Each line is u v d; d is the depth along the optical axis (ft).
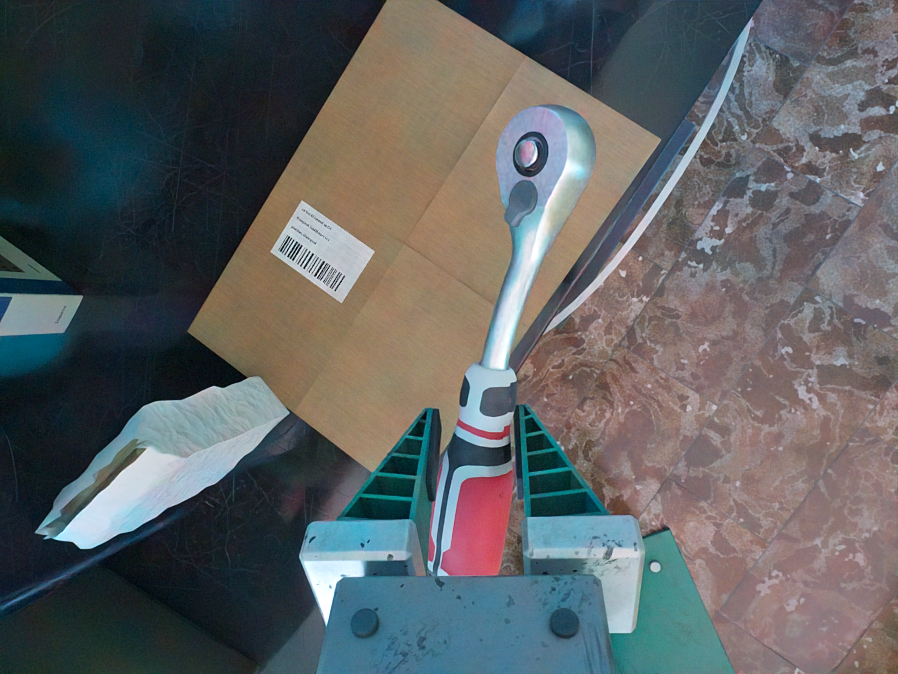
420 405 1.644
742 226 3.549
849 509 3.494
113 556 1.865
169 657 1.664
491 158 1.583
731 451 3.606
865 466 3.470
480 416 0.639
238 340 1.742
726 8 1.473
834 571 3.521
